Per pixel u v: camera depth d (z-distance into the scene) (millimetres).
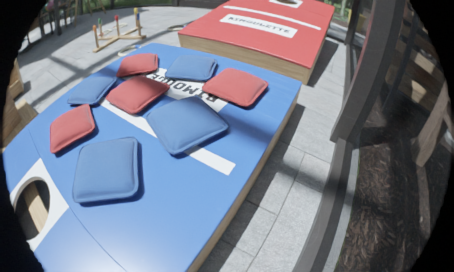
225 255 313
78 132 341
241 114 438
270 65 754
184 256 230
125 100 413
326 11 1003
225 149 366
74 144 346
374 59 334
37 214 255
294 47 733
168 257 227
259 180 429
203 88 473
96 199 255
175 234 252
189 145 349
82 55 947
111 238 231
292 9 984
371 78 363
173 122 360
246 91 455
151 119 378
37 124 381
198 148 364
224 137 387
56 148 310
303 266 274
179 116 370
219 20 901
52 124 345
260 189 413
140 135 378
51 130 330
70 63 877
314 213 374
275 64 737
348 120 459
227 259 308
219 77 485
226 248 323
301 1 1088
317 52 725
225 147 370
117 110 429
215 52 848
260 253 317
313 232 320
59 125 334
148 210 273
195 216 274
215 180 320
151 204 280
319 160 476
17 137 337
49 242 192
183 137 346
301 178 437
